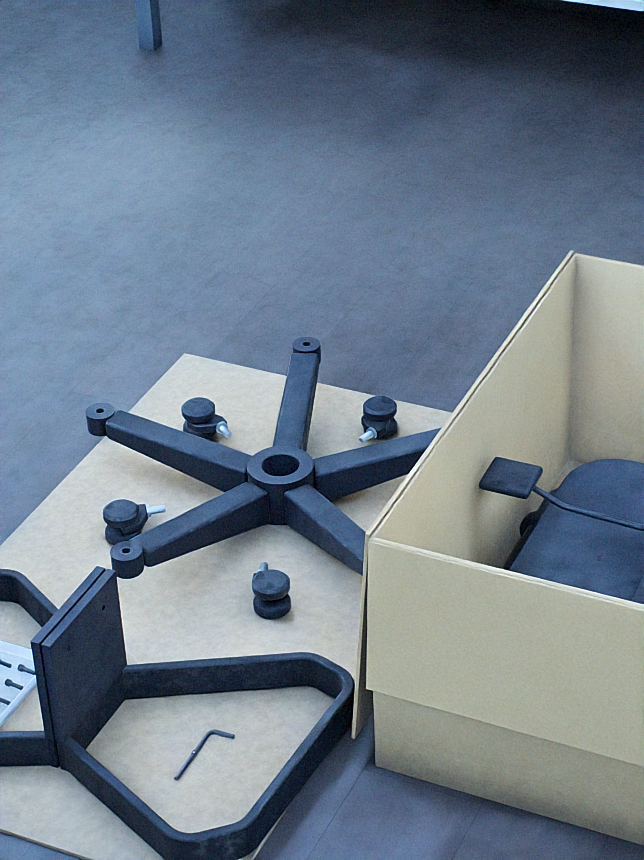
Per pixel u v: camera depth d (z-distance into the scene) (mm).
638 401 2781
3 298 3337
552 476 2827
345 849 2283
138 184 3659
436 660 2234
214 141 3793
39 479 2905
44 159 3757
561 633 2143
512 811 2323
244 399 3047
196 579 2690
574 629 2134
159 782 2375
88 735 2423
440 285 3319
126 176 3687
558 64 4021
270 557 2724
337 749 2418
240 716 2464
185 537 2648
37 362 3168
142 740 2436
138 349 3189
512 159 3685
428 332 3198
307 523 2699
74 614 2332
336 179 3646
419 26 4204
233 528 2719
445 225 3488
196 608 2640
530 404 2651
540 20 4206
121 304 3307
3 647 2589
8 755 2394
